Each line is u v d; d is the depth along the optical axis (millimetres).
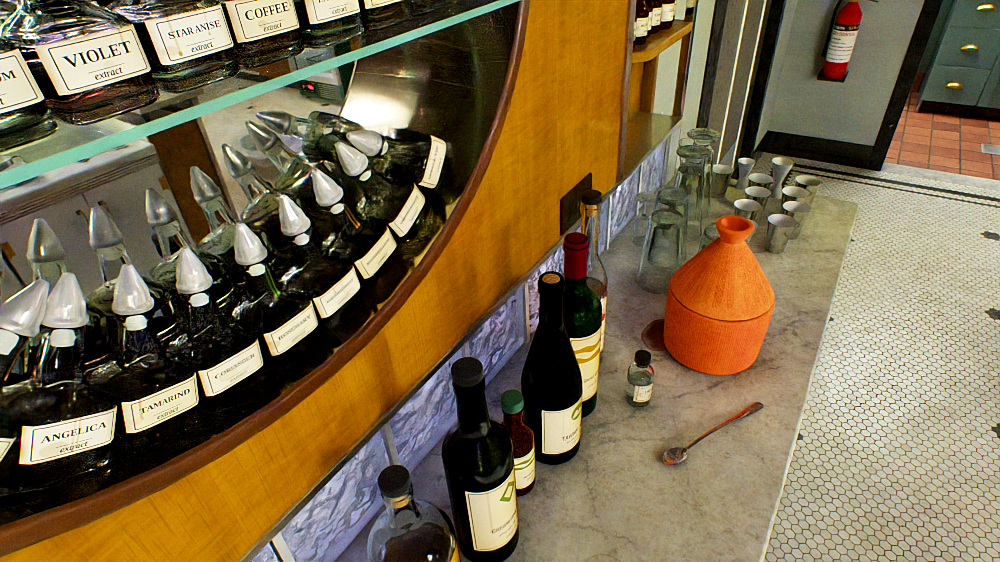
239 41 420
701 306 838
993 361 2156
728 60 2460
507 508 619
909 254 2750
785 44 3337
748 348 862
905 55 3108
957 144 3717
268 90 409
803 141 3618
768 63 3047
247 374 509
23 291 371
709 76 2031
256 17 420
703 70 1967
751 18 2610
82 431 400
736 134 3104
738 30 2460
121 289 419
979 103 3952
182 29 376
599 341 774
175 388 451
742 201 1217
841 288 2567
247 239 495
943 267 2651
